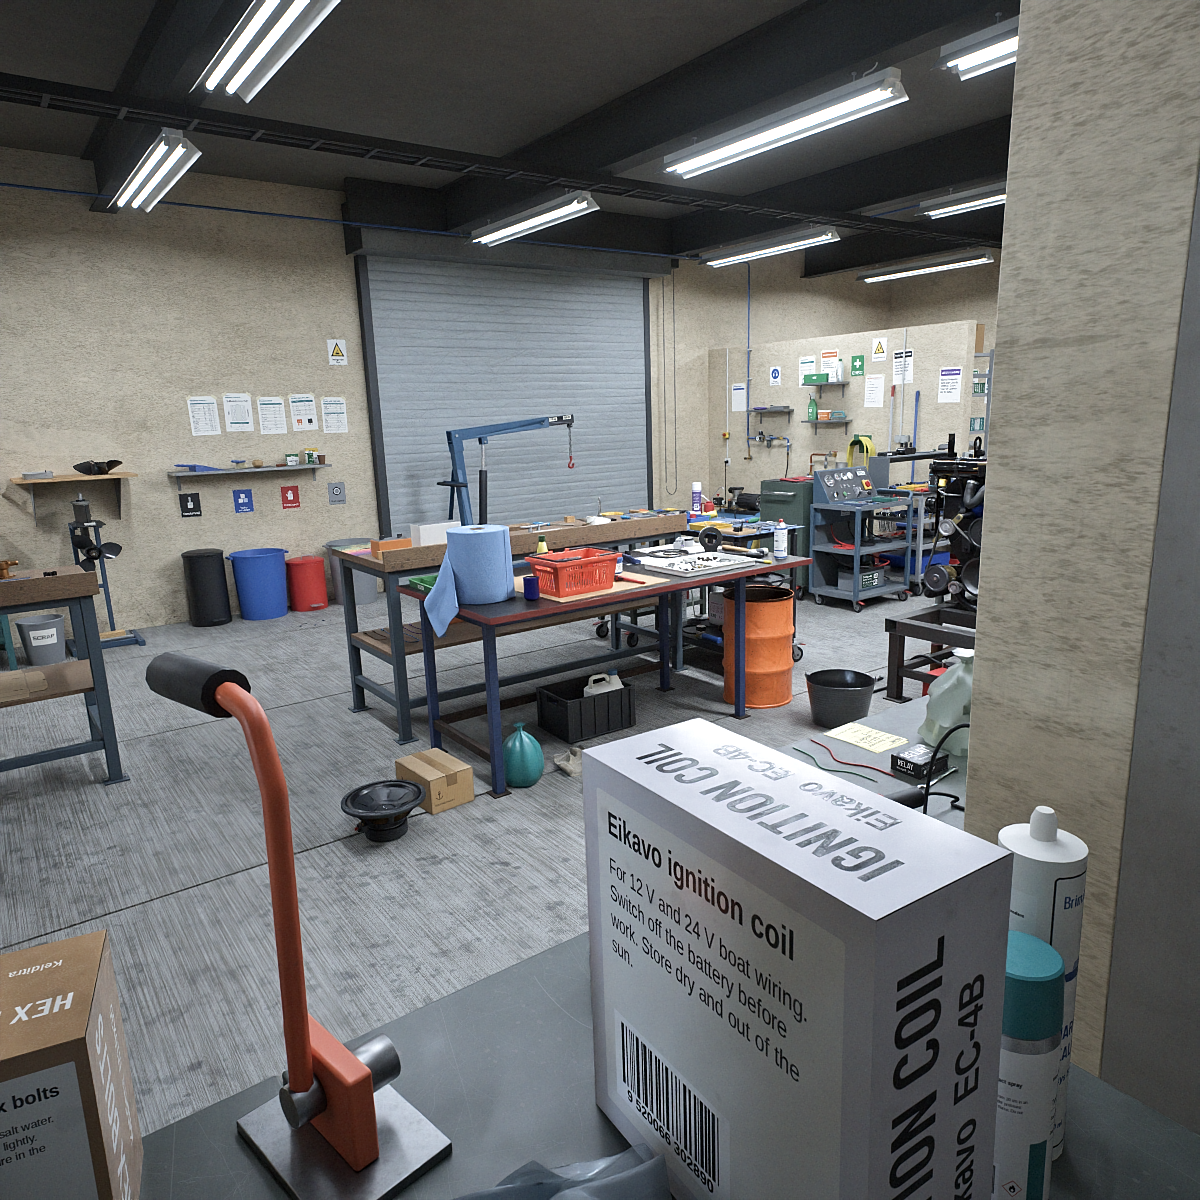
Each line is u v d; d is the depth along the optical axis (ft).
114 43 14.329
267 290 23.044
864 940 1.247
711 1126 1.657
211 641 20.960
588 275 28.479
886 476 23.258
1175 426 3.030
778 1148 1.491
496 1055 2.222
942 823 1.495
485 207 22.381
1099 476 3.253
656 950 1.729
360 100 17.065
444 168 16.826
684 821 1.581
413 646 14.301
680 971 1.667
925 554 23.602
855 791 1.626
